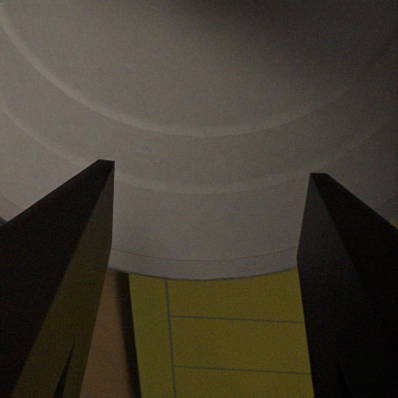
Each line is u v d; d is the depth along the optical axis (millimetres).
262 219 166
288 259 160
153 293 310
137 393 351
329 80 175
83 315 97
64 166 171
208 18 203
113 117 181
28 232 90
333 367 93
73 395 97
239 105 183
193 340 319
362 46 172
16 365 73
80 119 178
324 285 97
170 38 198
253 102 183
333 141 166
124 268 164
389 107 158
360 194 157
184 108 185
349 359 88
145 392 336
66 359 90
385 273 86
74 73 182
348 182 160
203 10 205
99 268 103
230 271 163
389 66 163
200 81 190
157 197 172
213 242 166
